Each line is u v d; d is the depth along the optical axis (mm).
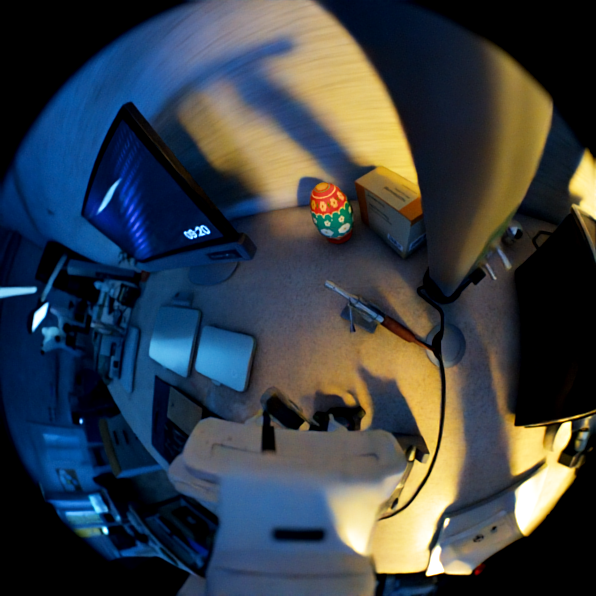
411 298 316
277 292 430
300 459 56
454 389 237
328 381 329
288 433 155
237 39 76
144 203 242
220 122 251
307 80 165
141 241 373
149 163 164
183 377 470
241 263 506
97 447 1556
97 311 1362
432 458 208
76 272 518
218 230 295
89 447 1374
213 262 412
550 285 118
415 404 258
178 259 435
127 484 1589
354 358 325
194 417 388
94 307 1512
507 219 64
